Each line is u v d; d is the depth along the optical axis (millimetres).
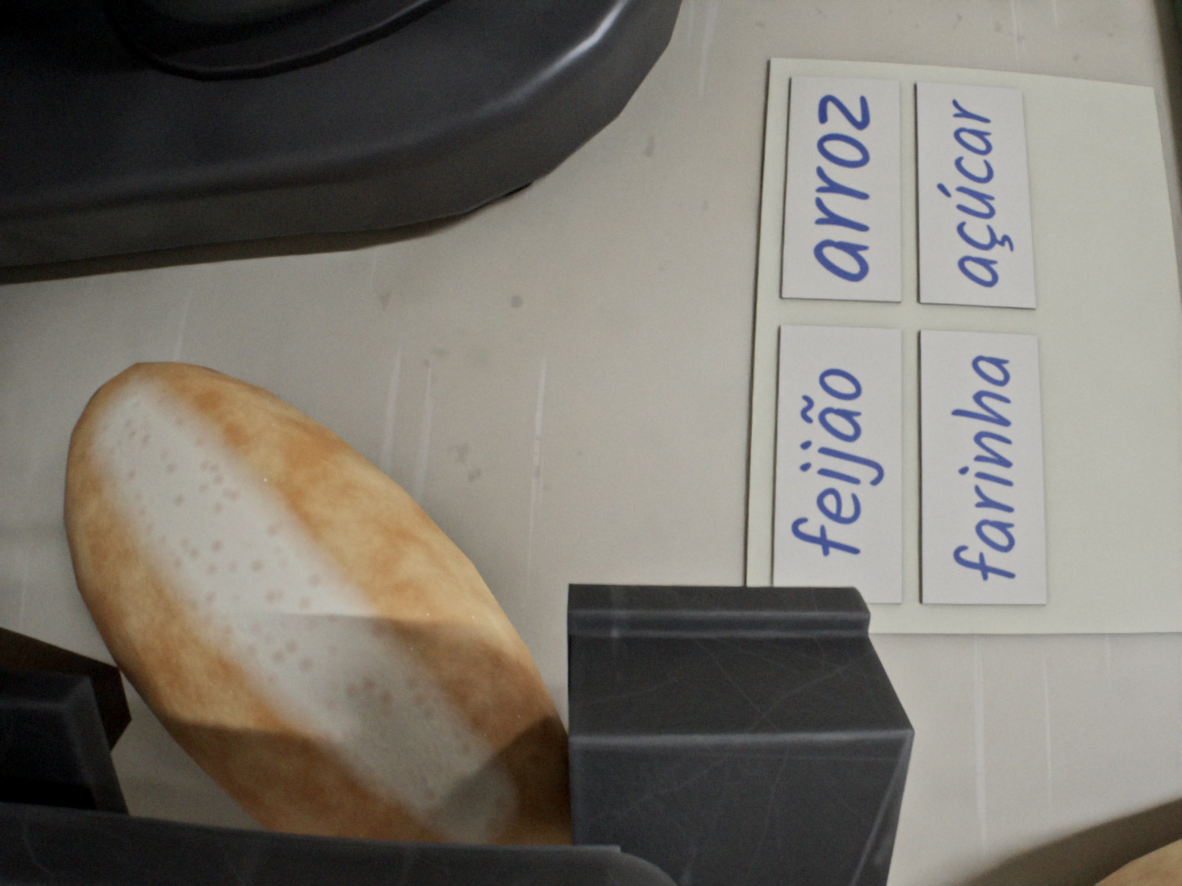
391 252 193
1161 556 190
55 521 173
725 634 79
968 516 188
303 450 147
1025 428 193
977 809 177
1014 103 210
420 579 143
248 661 126
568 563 182
